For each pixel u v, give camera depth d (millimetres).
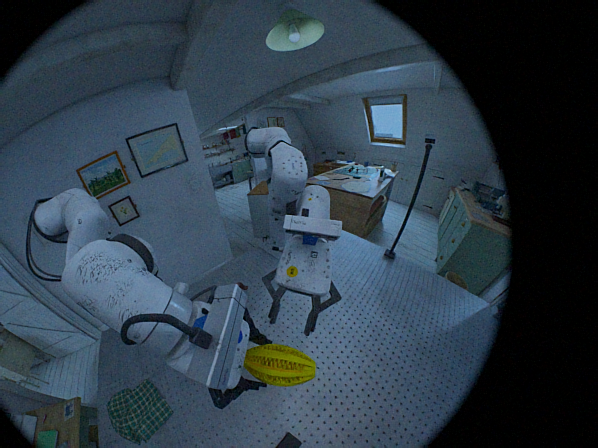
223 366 90
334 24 328
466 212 559
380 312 403
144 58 503
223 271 820
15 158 458
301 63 838
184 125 1052
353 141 2507
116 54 381
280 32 403
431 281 377
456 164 974
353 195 1151
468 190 664
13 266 632
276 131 372
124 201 1087
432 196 1579
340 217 1391
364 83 1063
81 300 92
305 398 289
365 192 1104
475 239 459
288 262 252
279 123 2769
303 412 260
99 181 912
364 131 2073
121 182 1010
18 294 686
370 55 513
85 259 97
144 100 806
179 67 612
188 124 1063
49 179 684
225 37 497
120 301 105
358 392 247
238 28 430
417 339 267
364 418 187
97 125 726
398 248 1452
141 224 1258
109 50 294
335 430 194
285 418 260
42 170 626
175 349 133
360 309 446
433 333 247
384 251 613
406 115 1208
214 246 1793
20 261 706
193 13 269
